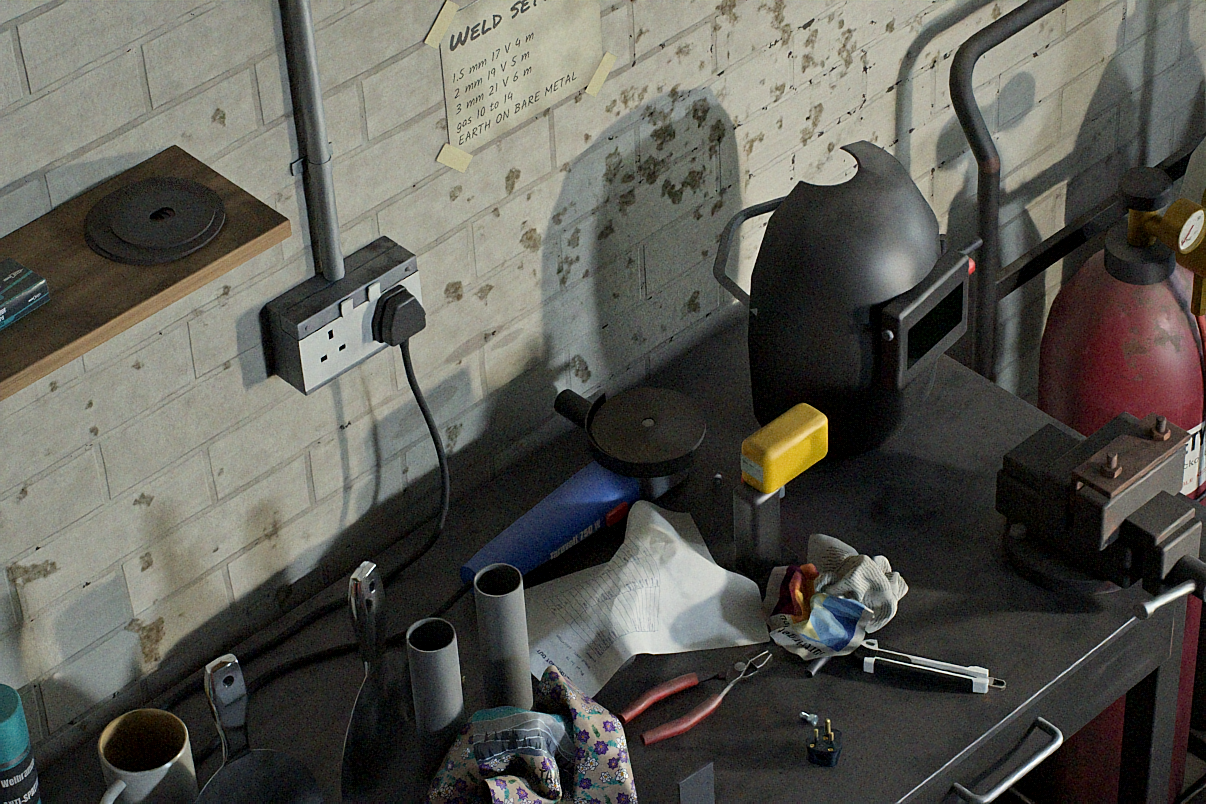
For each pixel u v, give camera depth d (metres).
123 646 3.023
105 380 2.842
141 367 2.867
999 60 3.623
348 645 3.074
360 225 2.987
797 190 3.112
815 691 3.009
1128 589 3.095
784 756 2.947
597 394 3.373
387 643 3.078
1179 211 3.375
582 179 3.190
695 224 3.358
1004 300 3.872
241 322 2.933
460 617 3.108
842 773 2.927
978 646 3.045
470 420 3.240
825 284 3.097
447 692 2.882
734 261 3.438
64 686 2.990
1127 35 3.793
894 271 3.106
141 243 2.649
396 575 3.150
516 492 3.244
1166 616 3.165
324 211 2.914
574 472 3.264
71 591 2.937
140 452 2.917
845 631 3.026
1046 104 3.736
